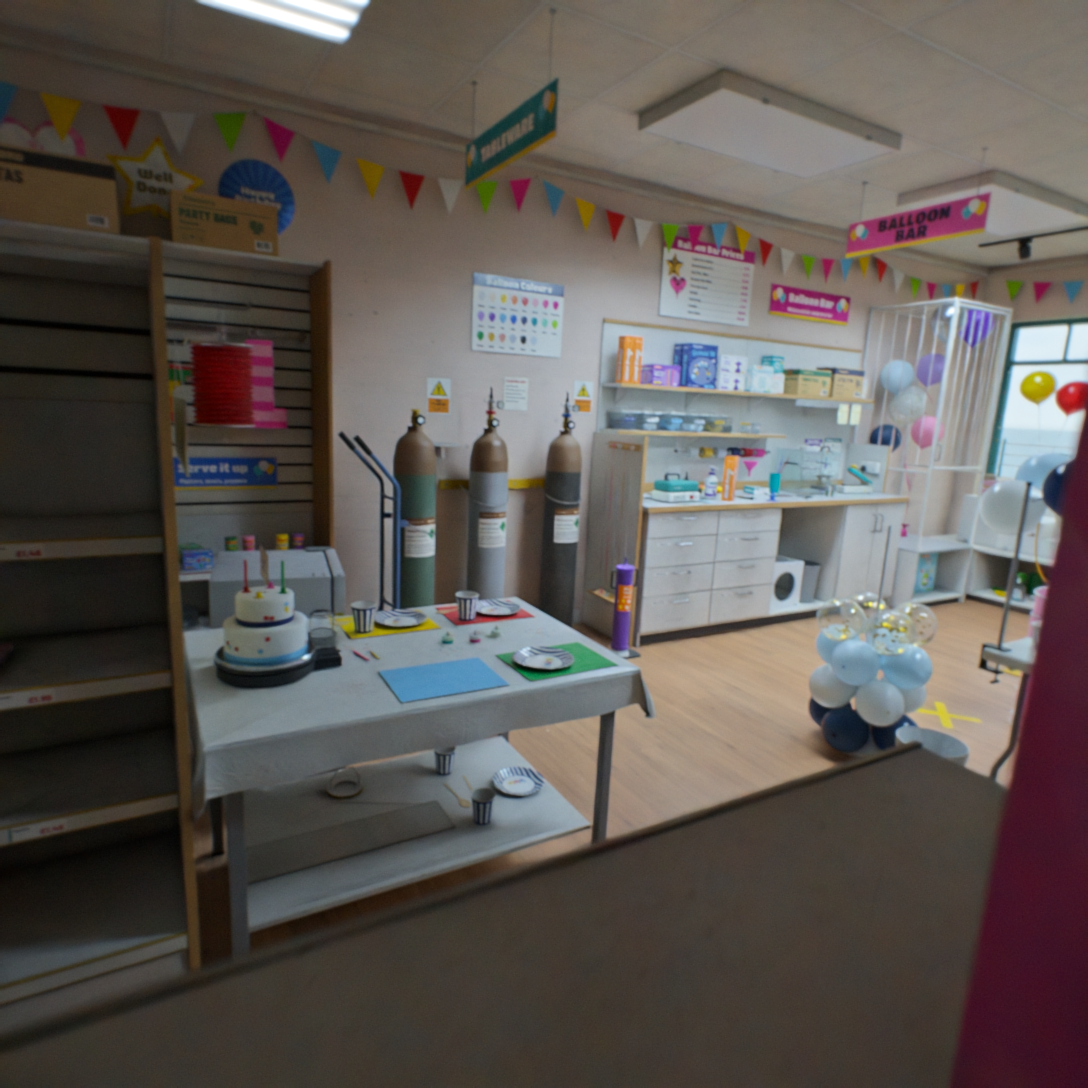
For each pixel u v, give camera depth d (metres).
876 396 5.987
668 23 2.635
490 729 1.803
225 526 3.620
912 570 5.504
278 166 3.443
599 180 4.285
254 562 2.644
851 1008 0.166
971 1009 0.062
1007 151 3.704
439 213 3.872
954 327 5.154
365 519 3.999
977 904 0.204
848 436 5.890
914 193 4.388
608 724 2.073
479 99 3.376
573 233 4.295
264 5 2.508
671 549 4.375
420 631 2.266
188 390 3.419
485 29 2.740
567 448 4.227
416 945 0.179
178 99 3.194
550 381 4.414
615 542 4.485
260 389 3.402
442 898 0.195
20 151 2.715
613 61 2.944
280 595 1.822
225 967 0.168
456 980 0.168
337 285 3.683
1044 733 0.056
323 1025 0.155
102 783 1.513
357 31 2.800
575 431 4.575
